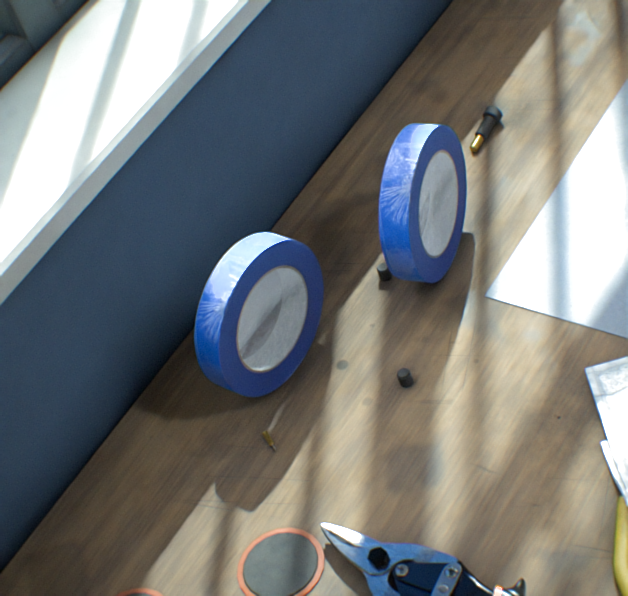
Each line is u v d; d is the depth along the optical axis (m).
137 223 1.068
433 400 1.017
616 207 1.094
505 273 1.079
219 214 1.148
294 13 1.161
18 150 0.988
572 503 0.927
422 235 1.039
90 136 0.976
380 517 0.961
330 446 1.014
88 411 1.076
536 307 1.048
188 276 1.136
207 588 0.959
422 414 1.011
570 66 1.222
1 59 1.049
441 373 1.031
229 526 0.990
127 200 1.052
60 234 0.944
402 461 0.988
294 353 1.064
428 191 1.041
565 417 0.975
